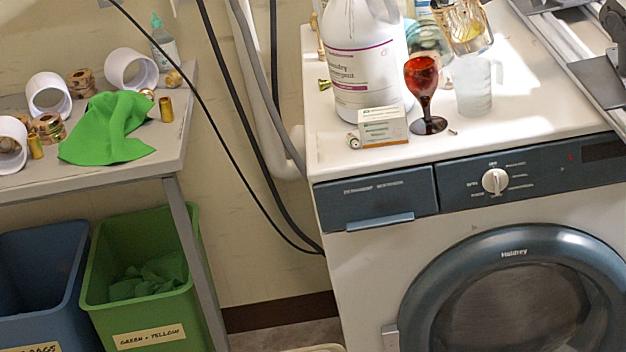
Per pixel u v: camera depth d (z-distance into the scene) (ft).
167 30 8.312
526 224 6.161
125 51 7.988
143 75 8.168
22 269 9.116
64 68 8.460
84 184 7.077
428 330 6.364
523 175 5.923
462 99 6.039
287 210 9.259
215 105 8.684
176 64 8.250
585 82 5.870
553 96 6.116
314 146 6.149
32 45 8.342
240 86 8.597
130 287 8.499
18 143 7.619
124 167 7.027
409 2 7.209
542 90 6.207
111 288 8.416
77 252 8.443
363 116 5.968
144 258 9.032
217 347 8.025
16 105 8.339
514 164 5.883
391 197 5.977
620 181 6.002
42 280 9.183
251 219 9.299
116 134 7.165
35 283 9.197
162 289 8.295
